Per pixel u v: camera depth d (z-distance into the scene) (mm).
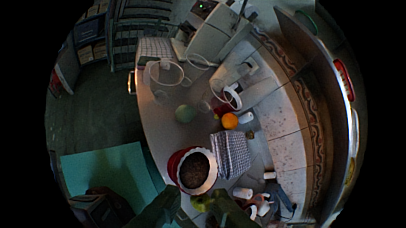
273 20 217
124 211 115
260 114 487
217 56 493
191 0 512
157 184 769
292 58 256
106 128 644
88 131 461
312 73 199
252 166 430
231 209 57
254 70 410
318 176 193
